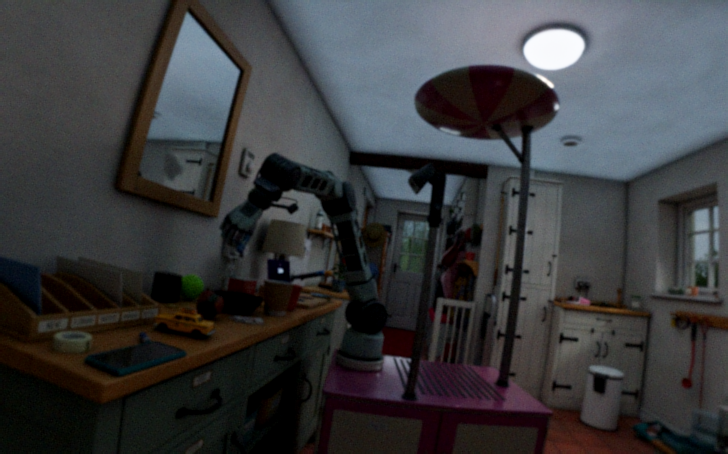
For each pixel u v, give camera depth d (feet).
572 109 6.594
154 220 3.407
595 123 6.927
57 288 1.930
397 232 19.489
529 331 9.182
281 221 5.742
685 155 7.384
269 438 4.224
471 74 3.607
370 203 17.767
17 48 1.880
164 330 2.185
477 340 10.012
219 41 3.902
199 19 3.476
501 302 9.463
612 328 8.264
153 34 2.976
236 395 2.612
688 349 6.627
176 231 3.781
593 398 7.169
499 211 10.730
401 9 4.776
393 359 4.667
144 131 3.008
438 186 3.473
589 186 10.304
